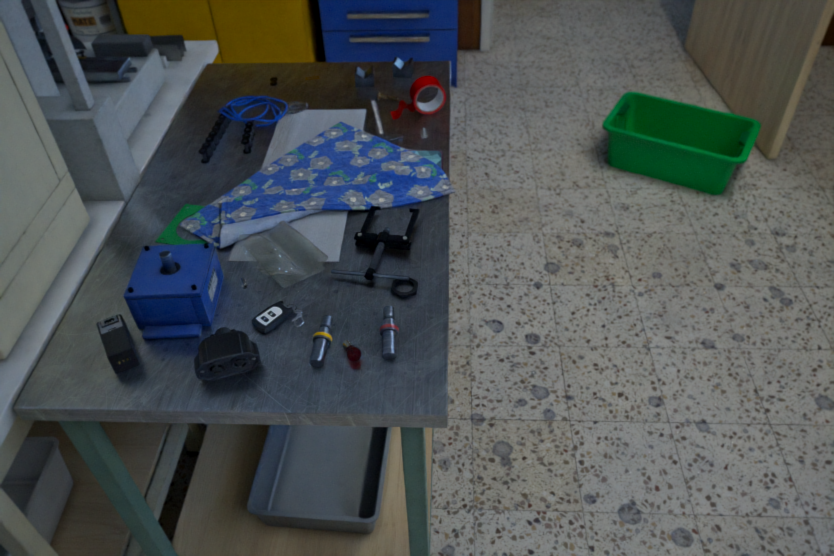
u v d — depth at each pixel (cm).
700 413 212.8
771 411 212.4
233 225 141.1
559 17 427.7
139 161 162.2
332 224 142.3
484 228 281.1
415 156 158.9
